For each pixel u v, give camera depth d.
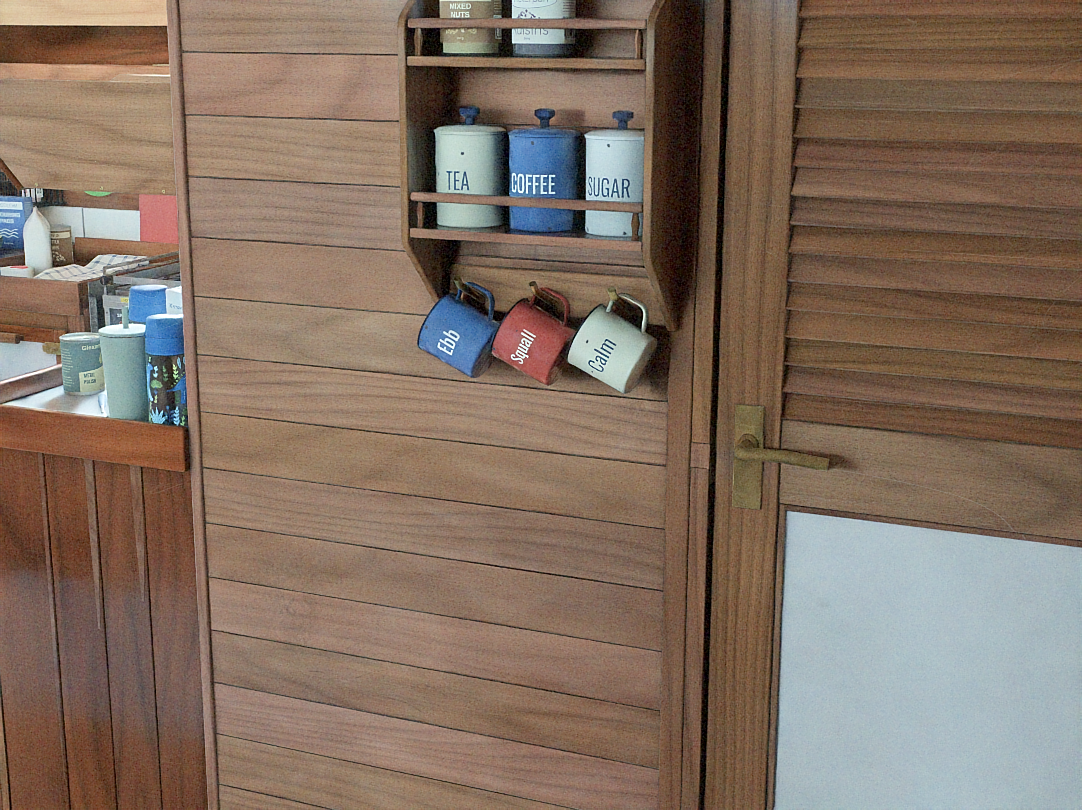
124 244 4.167
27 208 4.166
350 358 2.208
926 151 1.848
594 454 2.090
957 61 1.811
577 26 1.836
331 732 2.368
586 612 2.148
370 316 2.179
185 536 2.399
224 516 2.358
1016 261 1.824
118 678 2.517
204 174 2.236
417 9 1.945
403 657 2.286
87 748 2.579
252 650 2.394
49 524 2.506
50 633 2.554
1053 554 1.889
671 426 2.025
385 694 2.313
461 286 2.015
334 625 2.322
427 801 2.326
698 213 1.948
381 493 2.238
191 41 2.195
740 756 2.106
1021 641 1.929
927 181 1.856
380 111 2.102
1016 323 1.838
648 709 2.144
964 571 1.938
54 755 2.612
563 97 1.995
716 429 2.016
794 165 1.901
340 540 2.284
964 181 1.840
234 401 2.303
